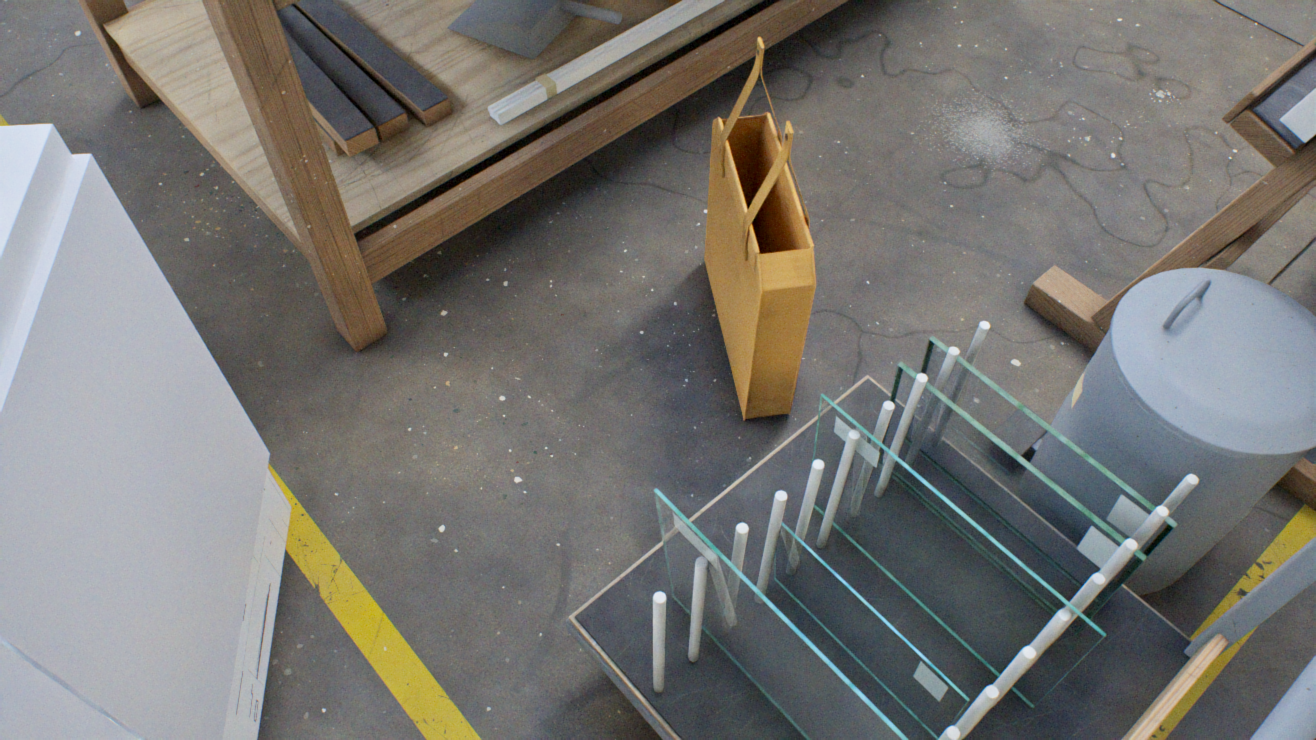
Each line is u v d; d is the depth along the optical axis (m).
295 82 1.450
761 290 1.529
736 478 1.759
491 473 1.764
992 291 1.999
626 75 2.047
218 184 2.163
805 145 2.235
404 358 1.904
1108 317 1.836
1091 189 2.159
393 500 1.734
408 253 1.864
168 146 2.229
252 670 1.504
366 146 1.845
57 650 0.989
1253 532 1.702
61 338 1.030
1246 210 1.515
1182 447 1.314
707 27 2.127
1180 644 1.386
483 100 1.987
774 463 1.546
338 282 1.759
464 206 1.887
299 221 1.652
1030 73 2.375
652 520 1.713
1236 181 2.173
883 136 2.251
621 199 2.140
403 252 1.853
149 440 1.212
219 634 1.386
